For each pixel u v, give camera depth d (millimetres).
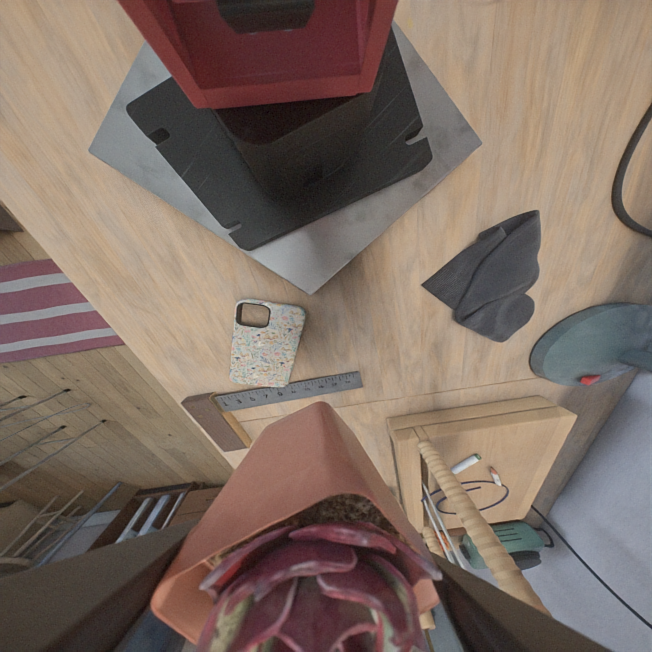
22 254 875
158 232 159
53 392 1226
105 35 113
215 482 1791
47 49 114
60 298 965
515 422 238
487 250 172
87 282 173
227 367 223
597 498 363
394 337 218
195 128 116
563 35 123
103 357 1135
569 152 151
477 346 231
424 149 126
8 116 125
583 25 122
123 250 163
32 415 1301
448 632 2899
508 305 203
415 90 120
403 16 116
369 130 121
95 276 171
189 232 160
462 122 128
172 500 1694
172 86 107
